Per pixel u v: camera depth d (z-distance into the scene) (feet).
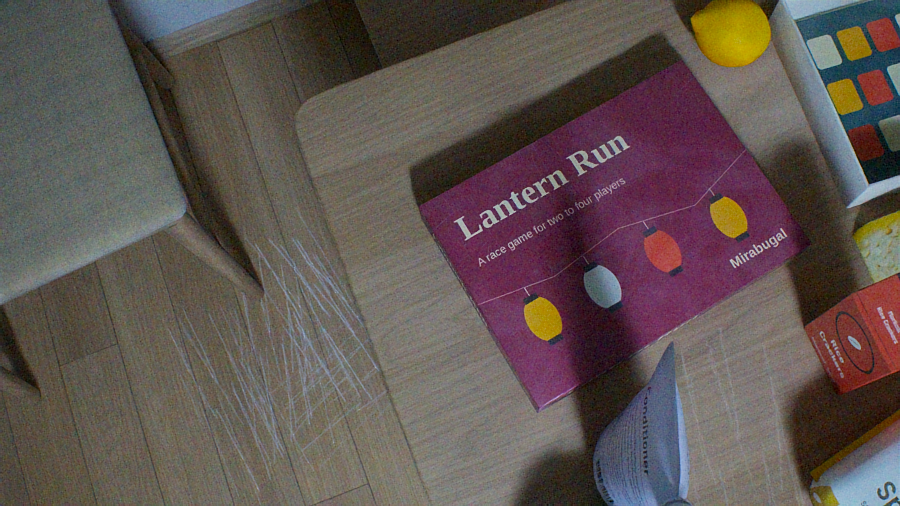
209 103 5.459
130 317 5.140
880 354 2.239
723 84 2.843
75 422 4.998
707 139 2.682
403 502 4.823
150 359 5.073
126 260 5.227
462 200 2.663
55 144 3.814
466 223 2.645
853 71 2.813
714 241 2.602
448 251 2.625
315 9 5.594
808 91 2.735
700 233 2.610
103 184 3.770
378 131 2.846
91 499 4.887
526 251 2.616
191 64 5.532
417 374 2.648
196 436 4.954
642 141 2.688
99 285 5.195
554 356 2.537
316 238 5.215
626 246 2.609
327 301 5.119
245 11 5.420
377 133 2.844
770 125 2.802
